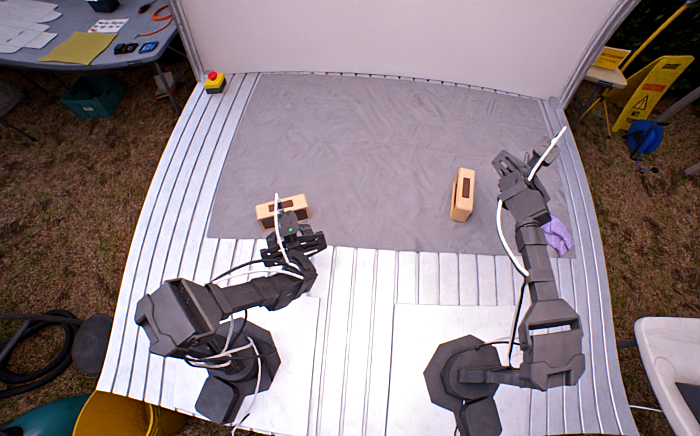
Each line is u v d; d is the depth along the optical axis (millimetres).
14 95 2225
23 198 1806
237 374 691
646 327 798
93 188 1852
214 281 492
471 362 716
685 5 1374
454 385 692
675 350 767
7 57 1364
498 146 1122
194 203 999
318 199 1010
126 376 738
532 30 965
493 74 1193
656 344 775
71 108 2049
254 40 1126
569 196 1040
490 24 985
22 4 1601
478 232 972
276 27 1075
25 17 1540
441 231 972
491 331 827
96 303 1500
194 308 441
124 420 1118
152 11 1598
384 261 930
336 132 1127
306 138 1114
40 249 1631
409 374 779
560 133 584
